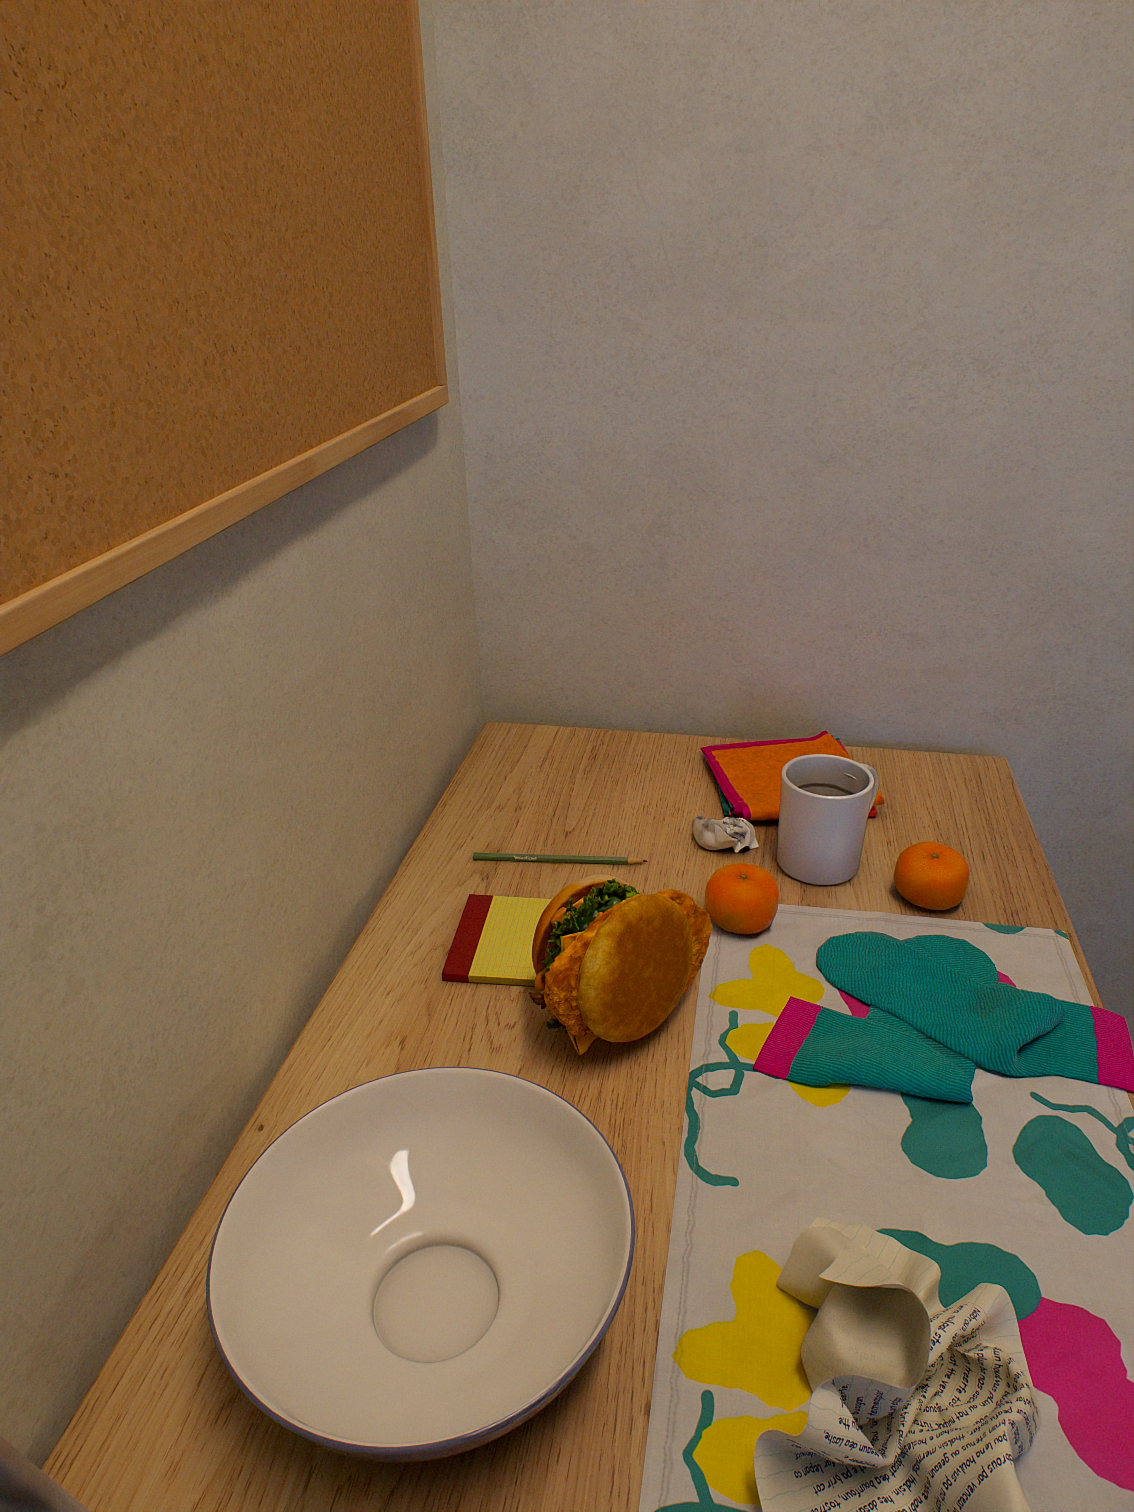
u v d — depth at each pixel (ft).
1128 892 3.901
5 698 1.469
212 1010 2.120
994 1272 1.870
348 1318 1.754
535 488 3.581
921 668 3.629
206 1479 1.590
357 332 2.487
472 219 3.204
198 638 1.964
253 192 1.959
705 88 2.922
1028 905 2.850
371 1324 1.760
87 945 1.696
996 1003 2.449
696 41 2.873
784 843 2.960
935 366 3.155
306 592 2.415
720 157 2.997
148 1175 1.927
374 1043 2.422
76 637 1.613
